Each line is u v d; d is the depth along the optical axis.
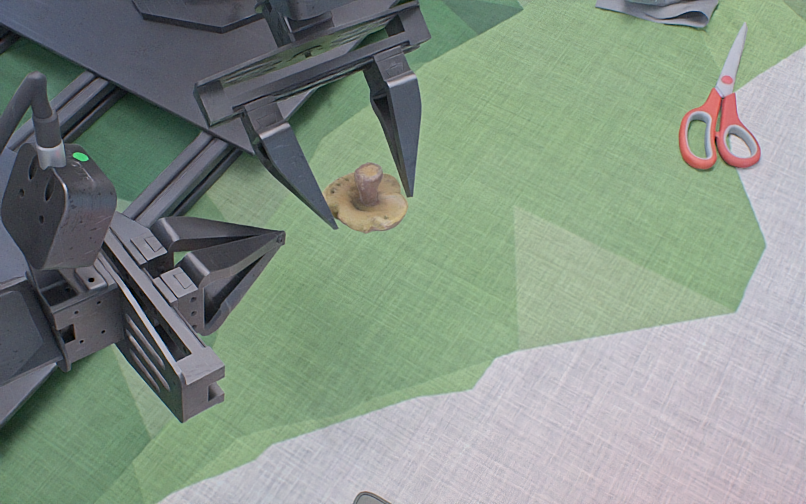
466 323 0.735
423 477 0.662
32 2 0.890
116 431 0.680
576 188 0.813
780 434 0.683
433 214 0.795
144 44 0.859
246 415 0.688
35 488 0.655
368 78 0.577
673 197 0.808
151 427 0.682
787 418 0.691
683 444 0.678
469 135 0.847
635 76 0.891
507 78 0.888
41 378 0.665
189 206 0.791
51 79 0.882
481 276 0.760
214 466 0.666
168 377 0.438
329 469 0.665
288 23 0.512
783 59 0.906
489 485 0.659
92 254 0.402
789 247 0.779
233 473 0.663
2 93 0.871
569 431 0.683
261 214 0.794
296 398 0.696
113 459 0.668
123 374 0.707
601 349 0.722
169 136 0.843
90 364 0.711
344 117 0.858
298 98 0.822
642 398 0.699
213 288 0.508
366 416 0.689
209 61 0.847
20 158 0.395
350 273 0.760
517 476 0.663
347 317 0.737
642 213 0.798
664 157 0.834
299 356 0.717
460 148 0.838
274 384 0.703
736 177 0.821
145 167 0.822
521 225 0.789
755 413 0.693
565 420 0.688
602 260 0.770
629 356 0.719
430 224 0.789
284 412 0.690
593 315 0.740
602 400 0.698
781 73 0.895
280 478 0.661
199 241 0.492
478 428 0.684
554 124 0.855
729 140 0.846
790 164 0.830
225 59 0.849
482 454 0.673
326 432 0.681
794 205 0.804
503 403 0.696
